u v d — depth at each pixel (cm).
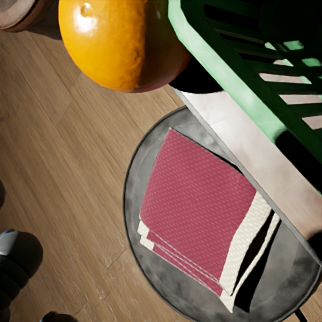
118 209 127.8
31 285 161.3
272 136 14.1
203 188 52.6
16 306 169.0
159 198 57.4
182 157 54.7
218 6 17.2
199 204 53.3
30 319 162.7
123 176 125.7
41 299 157.3
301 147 13.4
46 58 147.9
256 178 20.4
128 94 122.6
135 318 125.3
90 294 138.4
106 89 128.6
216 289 52.8
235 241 49.5
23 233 15.0
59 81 143.7
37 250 14.8
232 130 21.1
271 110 14.1
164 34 17.5
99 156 132.3
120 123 125.4
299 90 16.1
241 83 14.7
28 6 79.7
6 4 82.7
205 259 53.1
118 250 128.7
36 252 14.8
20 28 85.3
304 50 18.2
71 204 142.8
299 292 47.4
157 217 57.9
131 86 19.7
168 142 56.9
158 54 18.0
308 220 18.8
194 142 54.4
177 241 55.9
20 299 166.8
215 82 21.6
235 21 20.7
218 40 15.9
